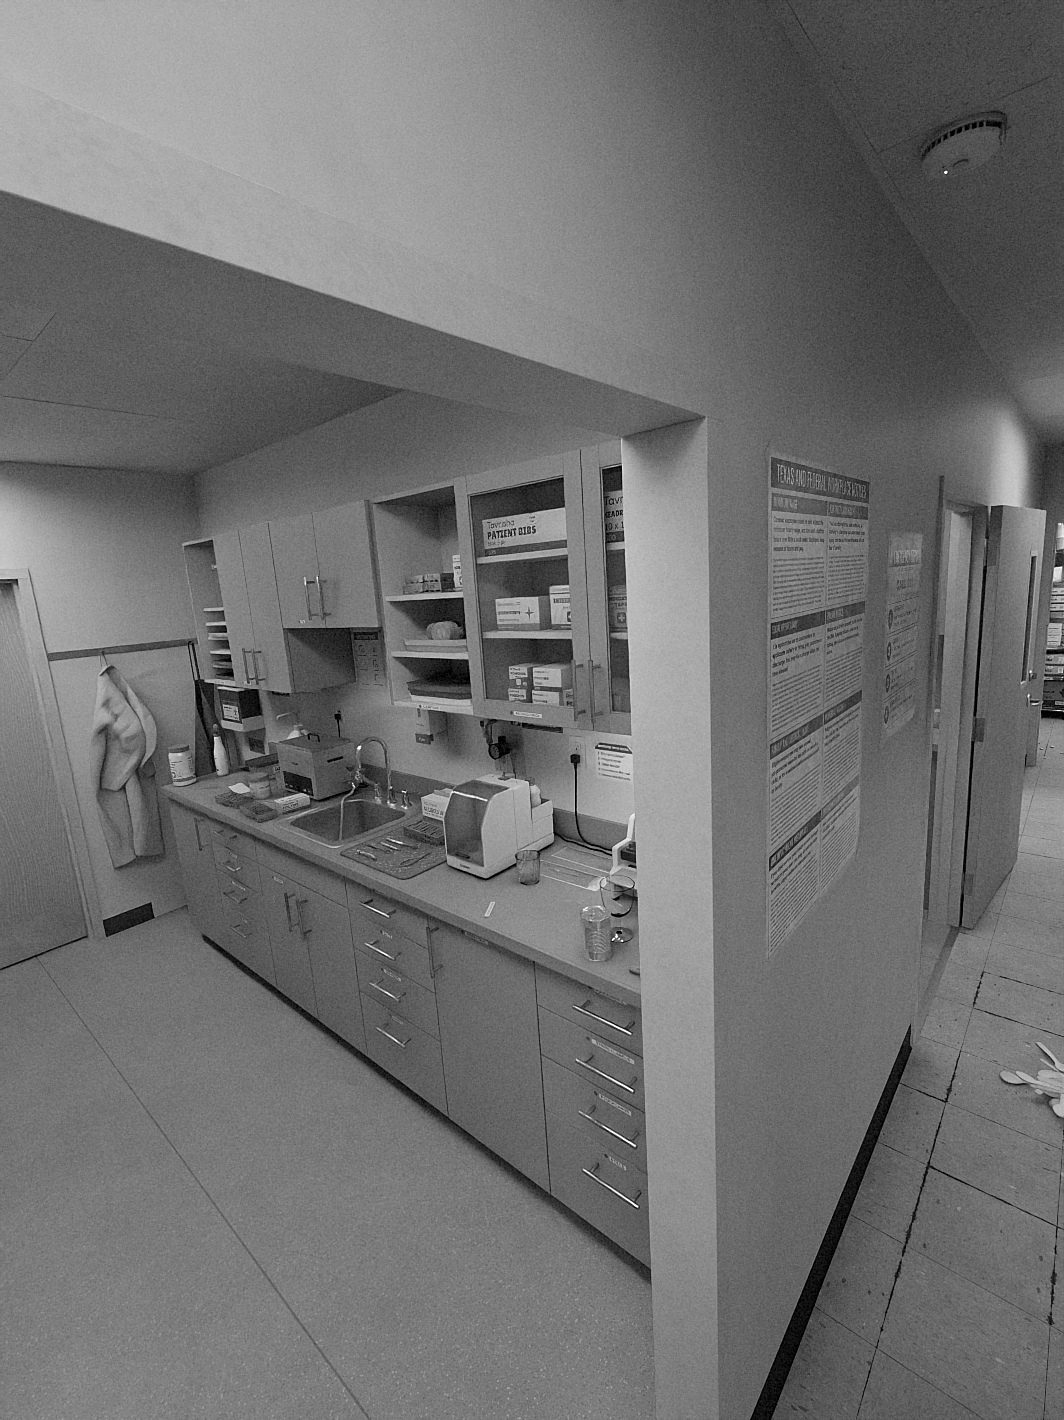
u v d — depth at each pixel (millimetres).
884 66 1016
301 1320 1654
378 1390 1498
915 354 1673
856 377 1316
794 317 1047
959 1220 1789
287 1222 1916
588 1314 1623
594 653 1702
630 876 1838
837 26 934
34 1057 2710
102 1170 2139
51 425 2626
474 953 1863
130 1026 2868
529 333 568
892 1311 1584
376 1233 1865
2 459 3136
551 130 586
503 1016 1828
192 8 361
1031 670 3530
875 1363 1484
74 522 3412
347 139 437
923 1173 1933
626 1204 1635
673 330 770
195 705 3889
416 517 2384
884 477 1538
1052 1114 2103
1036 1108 2130
